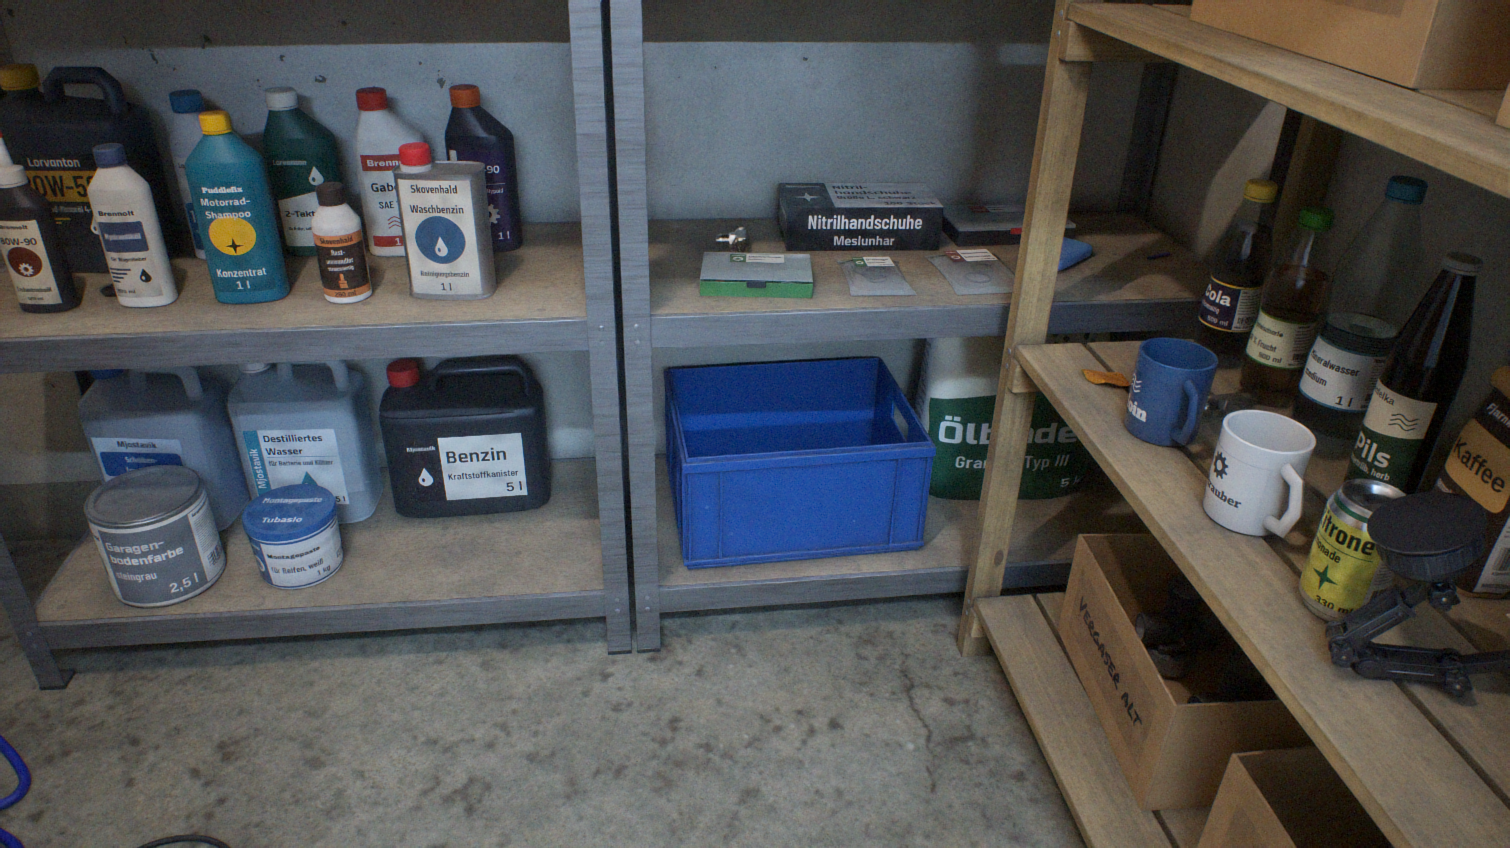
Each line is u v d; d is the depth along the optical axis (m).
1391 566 0.740
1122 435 1.123
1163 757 1.146
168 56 1.431
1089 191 1.720
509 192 1.460
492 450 1.624
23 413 1.663
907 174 1.664
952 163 1.665
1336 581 0.831
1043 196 1.226
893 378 1.719
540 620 1.639
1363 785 0.706
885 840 1.290
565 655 1.571
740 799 1.342
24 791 1.301
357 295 1.323
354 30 1.449
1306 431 0.948
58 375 1.639
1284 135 1.297
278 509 1.495
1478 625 0.854
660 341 1.328
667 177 1.615
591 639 1.604
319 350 1.273
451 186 1.268
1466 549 0.706
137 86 1.444
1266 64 0.819
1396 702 0.774
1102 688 1.304
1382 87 0.753
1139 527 1.693
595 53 1.141
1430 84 0.753
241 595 1.489
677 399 1.745
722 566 1.578
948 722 1.468
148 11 1.399
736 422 1.787
